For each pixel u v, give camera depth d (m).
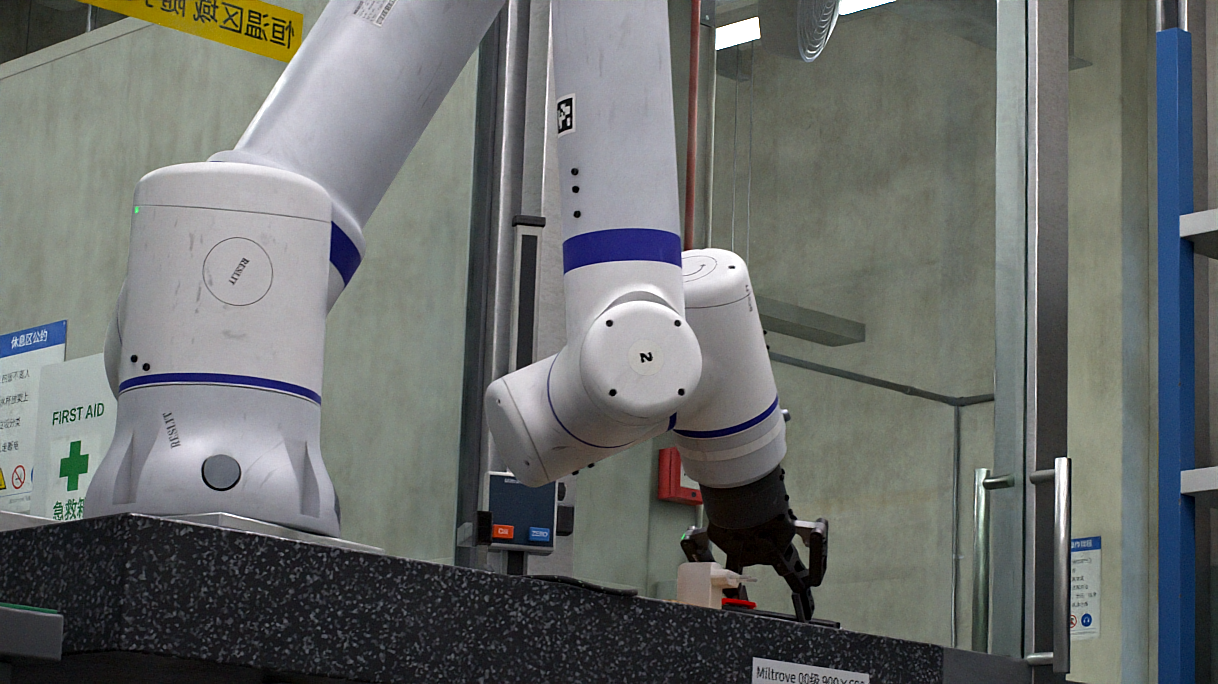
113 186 6.510
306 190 2.320
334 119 2.513
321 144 2.506
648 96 2.450
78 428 6.163
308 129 2.509
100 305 6.464
